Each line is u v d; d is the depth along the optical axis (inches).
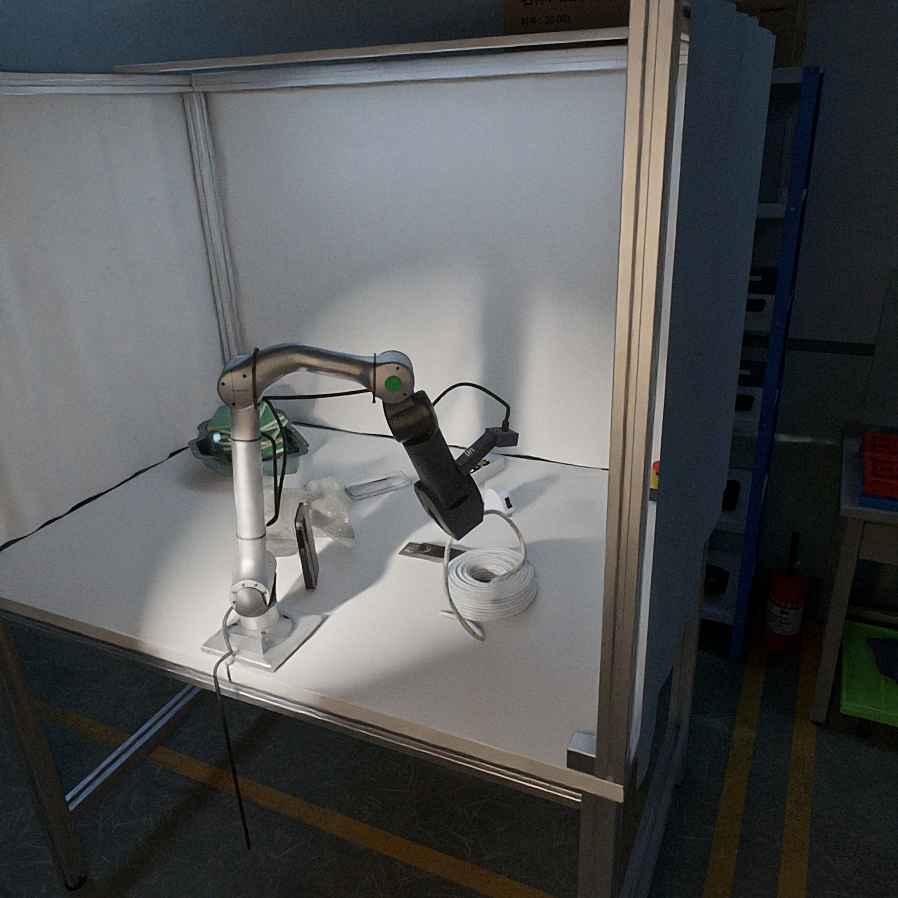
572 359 73.38
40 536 68.46
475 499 52.03
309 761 90.33
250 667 51.21
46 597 59.68
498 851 78.51
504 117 67.59
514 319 74.54
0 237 63.38
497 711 46.62
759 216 81.59
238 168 80.68
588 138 65.31
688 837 79.11
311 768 89.36
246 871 77.58
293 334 86.39
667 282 67.33
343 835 80.94
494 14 100.04
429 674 49.88
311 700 49.17
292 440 80.89
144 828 82.75
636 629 38.25
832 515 106.15
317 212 78.94
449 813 82.94
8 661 66.38
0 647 65.00
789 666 101.87
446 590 51.41
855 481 85.24
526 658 50.93
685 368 36.90
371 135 73.56
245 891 75.60
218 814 84.02
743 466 108.77
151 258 77.61
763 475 91.81
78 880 76.23
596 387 73.42
